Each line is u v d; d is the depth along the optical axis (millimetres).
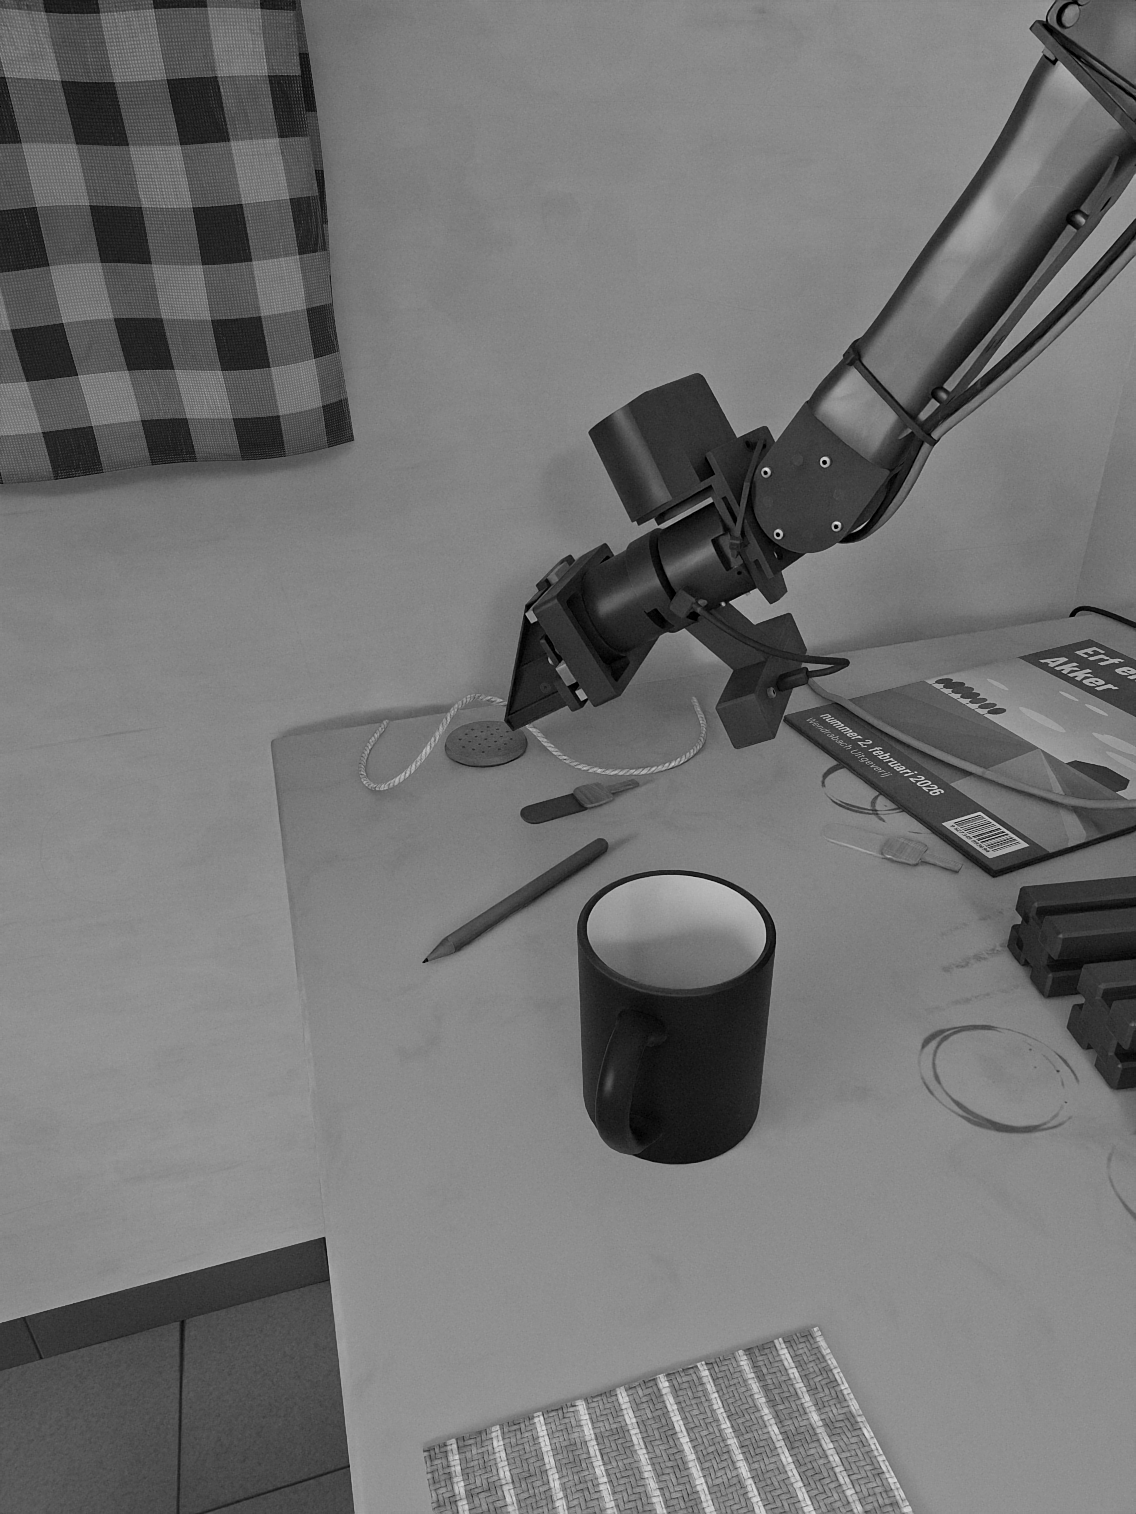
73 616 810
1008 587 1036
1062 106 435
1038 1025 524
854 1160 459
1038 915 542
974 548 1004
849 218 829
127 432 686
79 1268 1120
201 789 904
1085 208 452
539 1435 366
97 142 614
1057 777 705
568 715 808
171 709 865
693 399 616
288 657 871
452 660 912
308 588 849
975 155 833
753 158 790
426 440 820
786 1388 377
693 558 623
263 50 610
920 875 629
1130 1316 399
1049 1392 376
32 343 645
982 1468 356
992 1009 534
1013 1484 352
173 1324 1197
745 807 695
